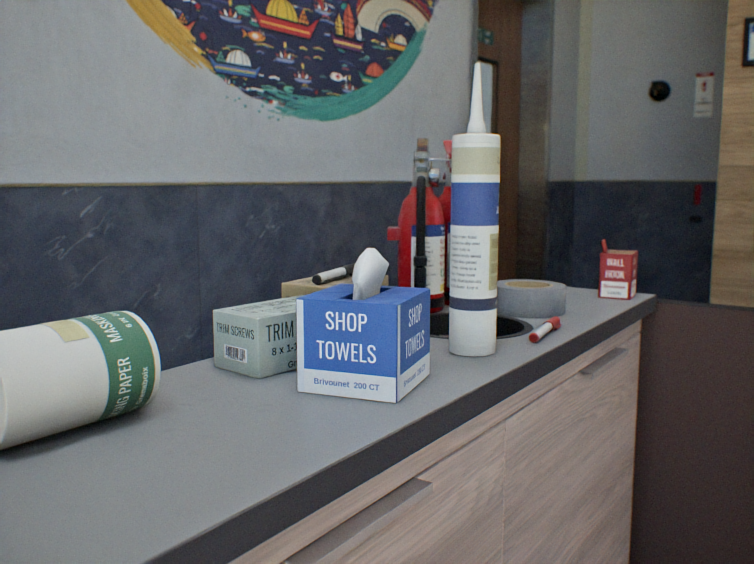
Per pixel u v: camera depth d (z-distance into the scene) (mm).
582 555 1248
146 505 517
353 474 617
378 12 2687
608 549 1382
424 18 2954
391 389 750
